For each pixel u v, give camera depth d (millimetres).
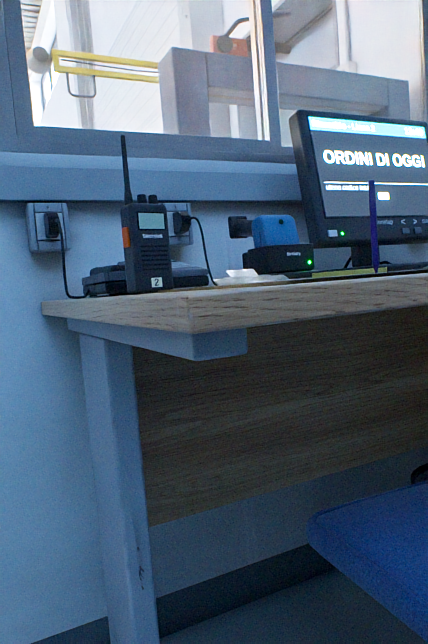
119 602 777
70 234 951
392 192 1051
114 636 844
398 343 1111
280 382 978
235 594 1142
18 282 914
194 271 797
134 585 715
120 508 705
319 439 1025
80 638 989
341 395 1046
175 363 880
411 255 1341
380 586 443
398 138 1081
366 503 571
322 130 993
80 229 959
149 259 656
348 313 357
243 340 411
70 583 977
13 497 925
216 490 925
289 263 831
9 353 912
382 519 523
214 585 1117
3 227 900
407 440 1135
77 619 985
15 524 928
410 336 1126
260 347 955
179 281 786
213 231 1082
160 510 878
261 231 853
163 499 880
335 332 1033
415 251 1347
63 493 964
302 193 990
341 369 1043
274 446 978
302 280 362
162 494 879
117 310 449
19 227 911
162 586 1062
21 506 932
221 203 1088
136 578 716
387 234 1031
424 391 1152
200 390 903
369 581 457
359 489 1292
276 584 1190
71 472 969
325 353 1024
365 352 1070
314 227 968
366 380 1075
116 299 449
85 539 986
